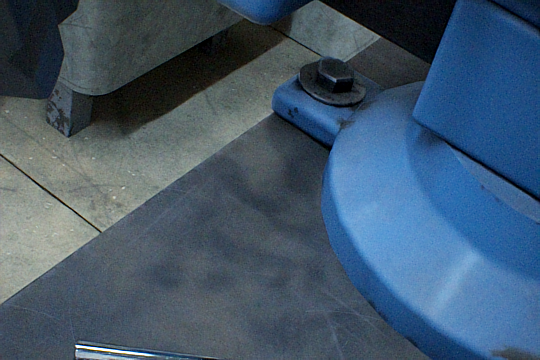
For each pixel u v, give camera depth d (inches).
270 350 11.58
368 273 12.39
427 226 12.36
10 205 58.73
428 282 11.98
